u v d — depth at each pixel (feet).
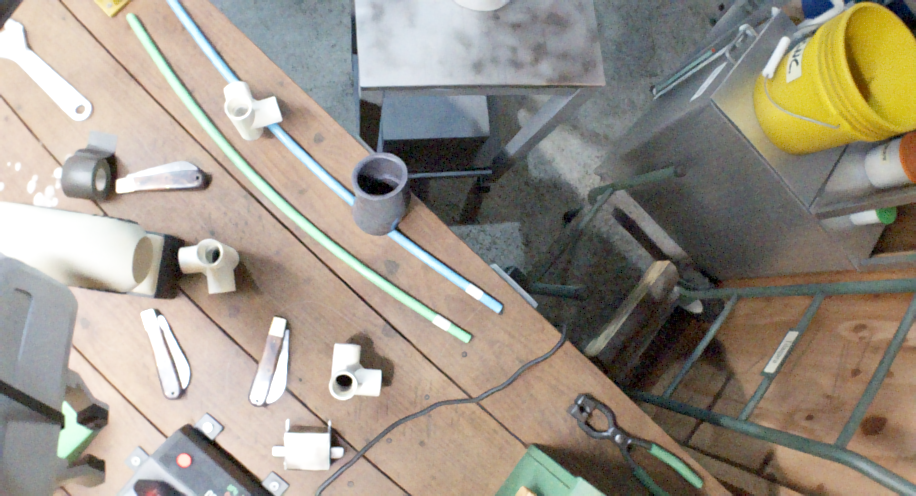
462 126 4.280
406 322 2.161
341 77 5.160
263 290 2.050
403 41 2.537
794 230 3.950
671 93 5.003
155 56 2.001
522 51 2.667
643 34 5.965
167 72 2.006
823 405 3.656
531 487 1.953
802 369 4.117
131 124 1.991
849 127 2.966
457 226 5.269
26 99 1.897
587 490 1.703
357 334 2.113
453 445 2.152
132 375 1.908
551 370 2.273
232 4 4.987
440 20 2.589
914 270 3.532
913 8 3.129
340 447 2.012
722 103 3.570
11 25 1.863
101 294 1.910
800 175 3.666
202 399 1.959
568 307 4.692
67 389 1.050
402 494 2.088
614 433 2.259
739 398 4.507
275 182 2.101
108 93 1.980
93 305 1.899
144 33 2.001
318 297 2.094
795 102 3.236
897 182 3.622
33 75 1.882
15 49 1.864
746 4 6.373
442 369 2.176
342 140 2.175
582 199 5.587
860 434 3.198
